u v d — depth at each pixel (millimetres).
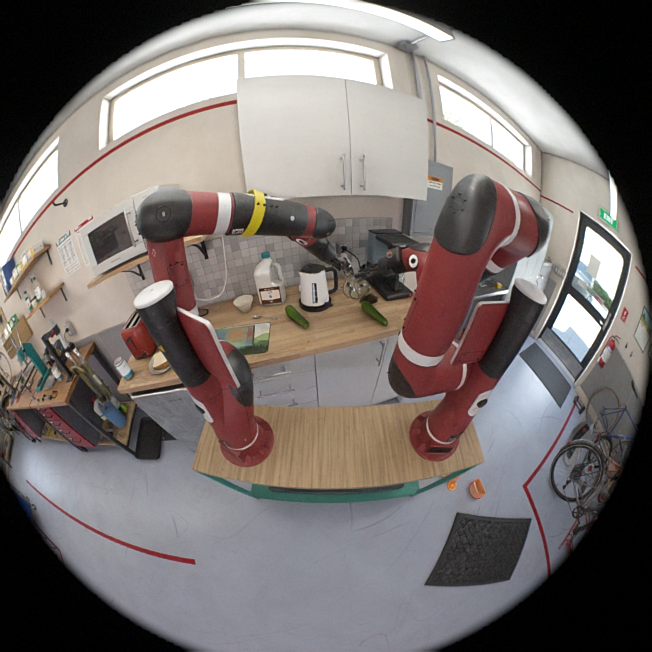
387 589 546
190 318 304
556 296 1480
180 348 341
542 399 1318
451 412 492
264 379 1027
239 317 1140
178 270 455
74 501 582
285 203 401
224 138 694
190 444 1219
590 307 928
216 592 504
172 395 875
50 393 654
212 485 1190
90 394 1235
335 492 983
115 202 665
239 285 1275
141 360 917
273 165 649
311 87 425
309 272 1009
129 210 517
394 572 648
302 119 534
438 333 309
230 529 943
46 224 397
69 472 814
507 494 812
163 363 850
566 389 1252
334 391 1256
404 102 489
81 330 1007
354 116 548
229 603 444
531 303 232
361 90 449
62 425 780
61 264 653
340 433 699
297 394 1177
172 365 357
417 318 328
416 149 675
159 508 955
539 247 178
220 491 1161
